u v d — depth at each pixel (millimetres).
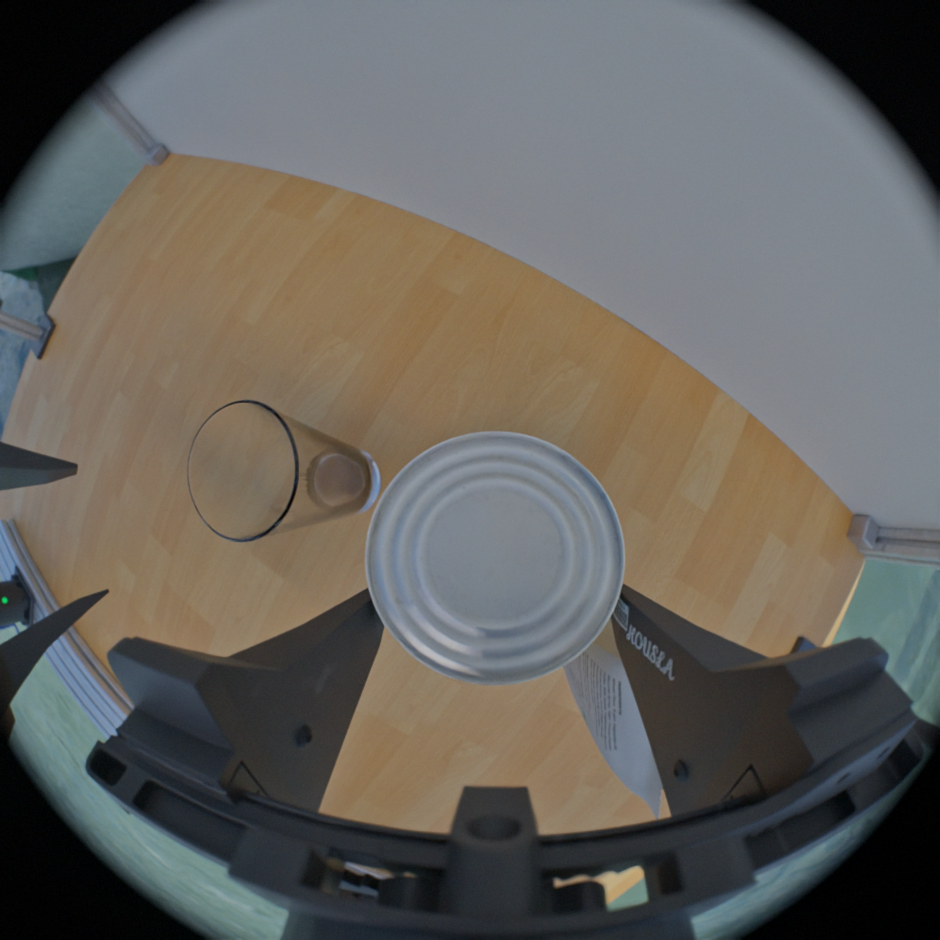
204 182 323
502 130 173
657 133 125
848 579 282
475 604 104
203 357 305
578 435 296
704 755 56
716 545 288
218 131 260
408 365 301
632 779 117
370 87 167
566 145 164
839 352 162
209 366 304
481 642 100
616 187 176
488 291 305
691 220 165
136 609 289
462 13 96
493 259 307
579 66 108
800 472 291
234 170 323
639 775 114
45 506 297
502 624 101
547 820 271
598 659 145
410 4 94
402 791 275
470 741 279
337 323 304
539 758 277
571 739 278
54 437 303
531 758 277
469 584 107
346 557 291
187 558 292
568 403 298
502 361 300
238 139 270
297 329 305
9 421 308
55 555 293
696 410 296
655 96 105
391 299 305
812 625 280
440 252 308
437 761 278
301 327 305
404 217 311
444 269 307
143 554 293
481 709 282
